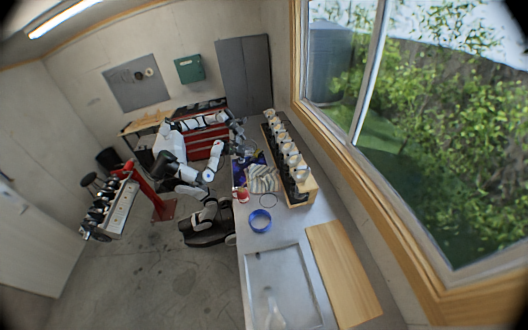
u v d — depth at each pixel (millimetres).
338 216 900
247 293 673
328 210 937
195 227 1600
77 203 1987
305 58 1159
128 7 1337
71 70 1658
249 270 746
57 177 1705
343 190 941
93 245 1809
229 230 1661
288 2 976
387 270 608
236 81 2060
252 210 1000
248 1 1671
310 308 596
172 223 2014
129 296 1362
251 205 1027
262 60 1915
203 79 2196
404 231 519
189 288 1438
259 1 1687
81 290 1357
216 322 1211
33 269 1060
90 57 1648
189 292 1410
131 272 1555
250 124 1780
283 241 811
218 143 1068
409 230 518
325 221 890
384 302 555
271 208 996
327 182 1090
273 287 660
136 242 1836
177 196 2345
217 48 1721
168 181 1136
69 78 1719
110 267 1590
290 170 998
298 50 1135
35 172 1381
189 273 1549
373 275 647
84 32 1395
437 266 395
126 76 1984
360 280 635
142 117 2525
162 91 2292
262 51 1833
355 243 774
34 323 972
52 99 1647
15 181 1113
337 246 769
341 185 956
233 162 1341
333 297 607
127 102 2258
